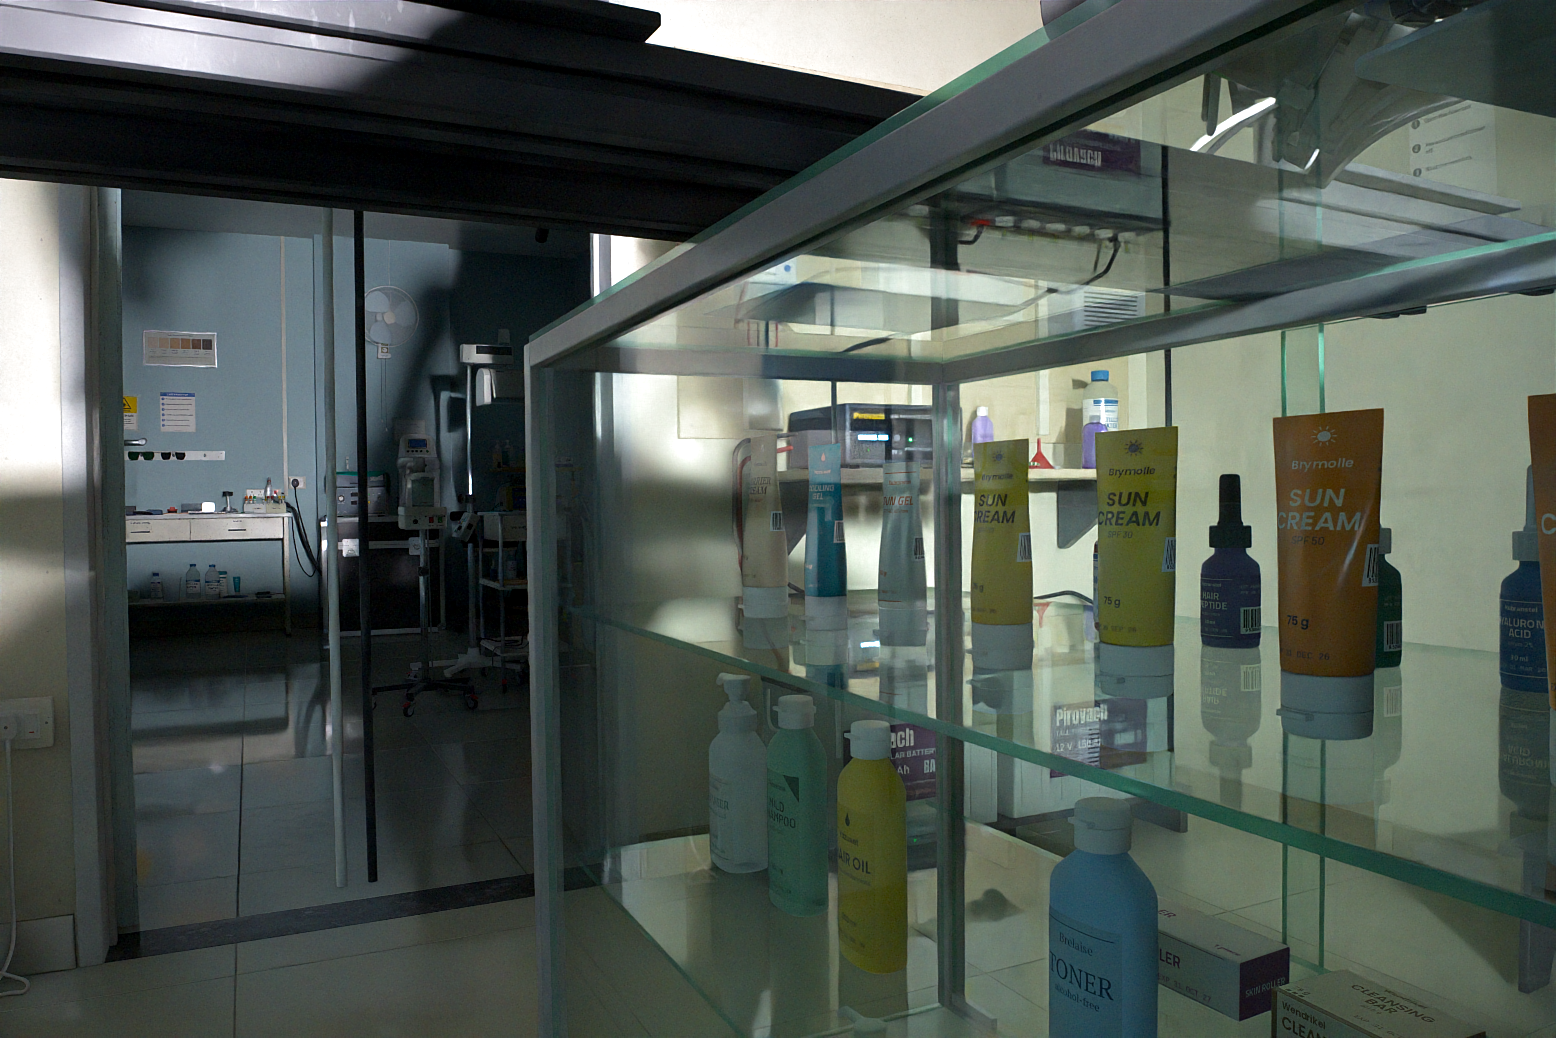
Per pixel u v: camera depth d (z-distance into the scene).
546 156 0.556
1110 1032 0.513
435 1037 1.719
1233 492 0.644
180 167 0.479
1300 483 0.415
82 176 0.482
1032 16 2.909
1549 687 0.328
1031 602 0.581
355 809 3.031
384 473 7.285
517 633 7.127
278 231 7.379
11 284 1.927
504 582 5.045
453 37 0.412
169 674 5.512
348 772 3.455
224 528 6.938
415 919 2.218
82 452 1.972
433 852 2.651
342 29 0.394
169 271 7.221
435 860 2.590
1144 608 0.483
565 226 0.591
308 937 2.124
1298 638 0.403
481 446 8.129
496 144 0.453
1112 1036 0.513
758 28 2.561
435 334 7.833
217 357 7.354
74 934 1.969
